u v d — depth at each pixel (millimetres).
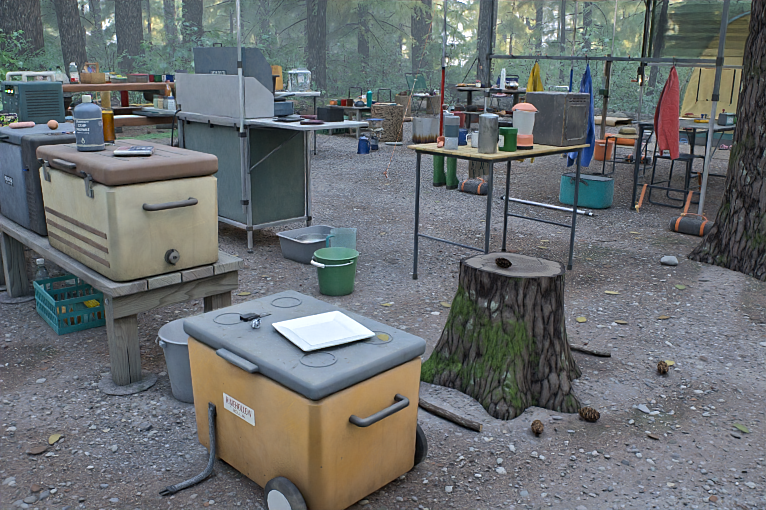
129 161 2270
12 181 3033
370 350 1742
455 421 2235
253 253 4182
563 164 8199
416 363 1810
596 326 3116
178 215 2397
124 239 2276
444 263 4047
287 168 4281
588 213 5379
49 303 2928
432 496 1870
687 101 10624
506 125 12337
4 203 3190
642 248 4463
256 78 4040
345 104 10541
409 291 3541
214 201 2488
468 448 2111
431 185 6602
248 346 1751
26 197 2941
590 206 5660
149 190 2300
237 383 1781
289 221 4344
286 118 3868
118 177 2215
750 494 1884
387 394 1748
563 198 5817
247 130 3993
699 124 5365
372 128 9168
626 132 7185
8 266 3261
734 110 10138
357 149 8765
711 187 6842
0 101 9777
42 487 1859
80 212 2416
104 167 2198
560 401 2341
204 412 1946
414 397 1836
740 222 3963
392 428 1795
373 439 1747
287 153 4258
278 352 1719
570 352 2581
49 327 2973
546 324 2345
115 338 2386
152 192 2309
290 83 8155
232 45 22679
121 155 2368
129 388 2425
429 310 3276
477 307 2413
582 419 2283
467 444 2132
